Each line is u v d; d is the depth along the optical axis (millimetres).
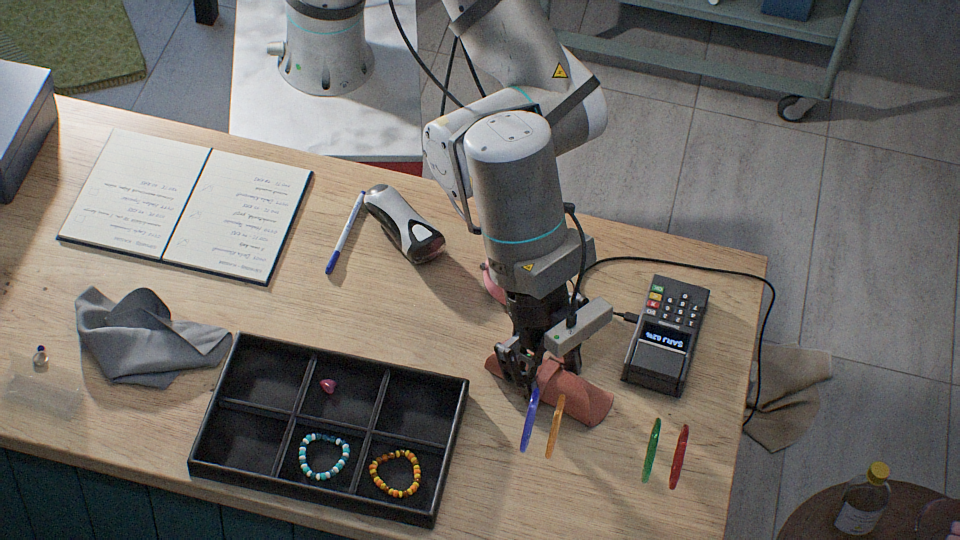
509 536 1745
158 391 1849
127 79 3436
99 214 2011
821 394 2978
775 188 3317
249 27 2515
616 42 3434
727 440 1840
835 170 3359
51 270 1959
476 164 1643
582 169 3328
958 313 3120
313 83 2412
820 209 3284
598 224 2048
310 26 2331
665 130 3413
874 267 3188
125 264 1970
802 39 3272
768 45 3605
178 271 1967
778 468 2867
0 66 2064
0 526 2060
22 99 2027
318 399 1842
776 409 2949
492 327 1932
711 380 1895
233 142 2114
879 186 3334
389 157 2351
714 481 1803
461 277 1981
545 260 1688
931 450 2907
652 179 3318
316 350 1862
